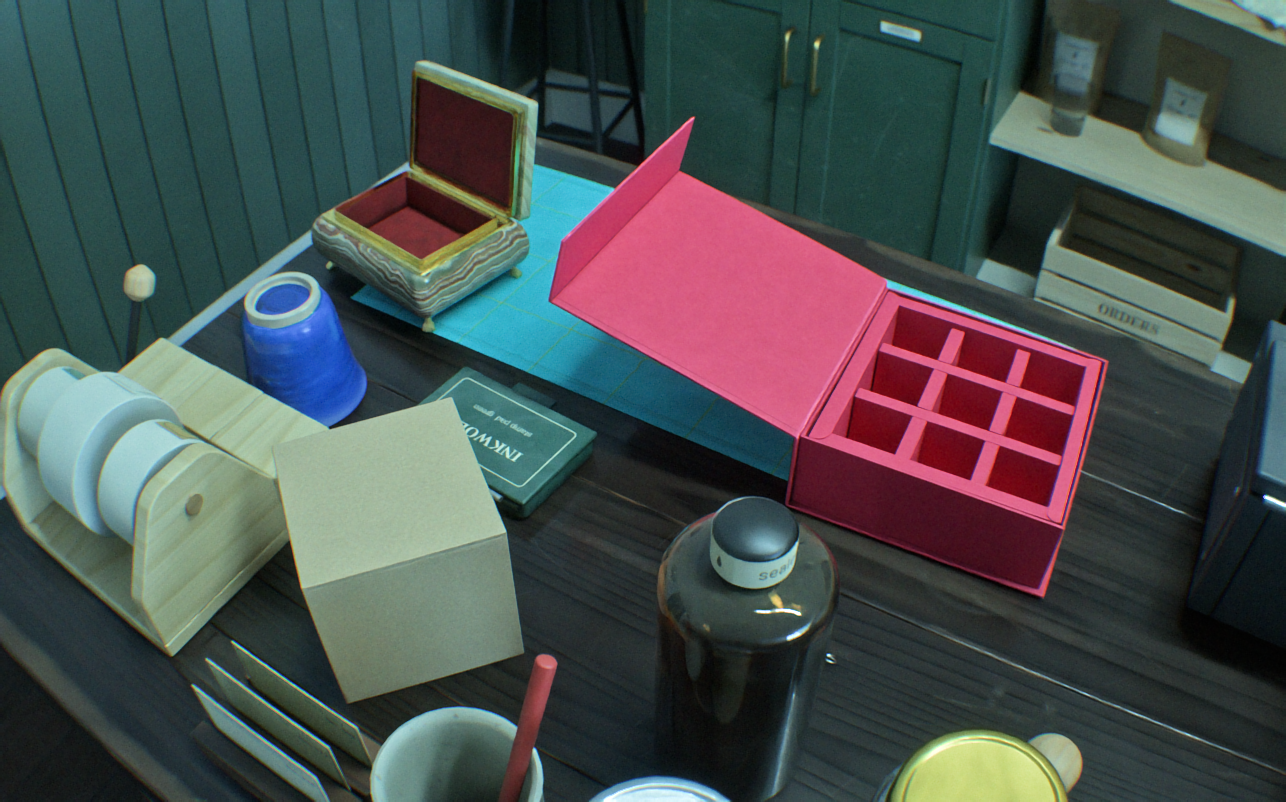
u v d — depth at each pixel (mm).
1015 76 1889
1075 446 603
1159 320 1893
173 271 1931
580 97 2810
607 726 537
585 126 2863
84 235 1700
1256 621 536
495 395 693
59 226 1640
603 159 947
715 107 2103
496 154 774
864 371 653
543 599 597
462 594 519
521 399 691
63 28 1482
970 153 1851
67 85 1540
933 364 662
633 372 735
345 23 2084
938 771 379
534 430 670
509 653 564
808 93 1961
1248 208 1691
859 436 659
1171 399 716
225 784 501
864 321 684
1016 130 1847
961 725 531
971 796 370
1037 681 549
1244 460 534
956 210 1939
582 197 898
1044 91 1932
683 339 636
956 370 658
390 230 827
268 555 610
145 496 512
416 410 563
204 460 535
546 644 574
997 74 1746
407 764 439
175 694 540
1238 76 1813
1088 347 759
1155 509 639
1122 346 760
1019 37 1811
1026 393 643
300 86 2048
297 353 659
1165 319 2092
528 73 2735
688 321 647
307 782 459
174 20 1691
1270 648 551
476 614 533
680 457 678
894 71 1842
